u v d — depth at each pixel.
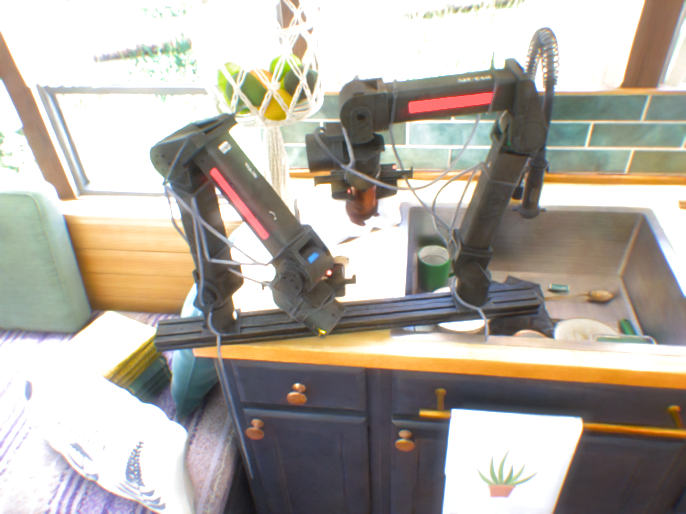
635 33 1.254
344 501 1.475
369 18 1.255
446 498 1.258
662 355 1.024
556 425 1.057
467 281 1.030
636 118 1.361
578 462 1.239
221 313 1.043
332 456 1.349
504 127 0.868
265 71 1.169
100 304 1.903
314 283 0.837
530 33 1.238
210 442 1.457
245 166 0.815
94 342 1.481
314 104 1.107
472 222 0.971
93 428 1.214
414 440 1.252
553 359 1.029
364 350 1.068
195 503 1.338
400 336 1.088
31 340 1.768
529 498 1.217
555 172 1.477
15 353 1.729
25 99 1.550
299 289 0.840
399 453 1.291
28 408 1.343
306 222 1.381
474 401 1.142
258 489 1.516
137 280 1.809
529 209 1.184
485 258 1.010
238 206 0.825
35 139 1.628
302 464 1.389
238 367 1.169
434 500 1.416
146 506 1.292
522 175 1.283
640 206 1.377
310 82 1.081
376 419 1.255
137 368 1.476
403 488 1.383
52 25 1.378
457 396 1.139
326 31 1.066
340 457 1.348
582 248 1.441
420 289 1.483
